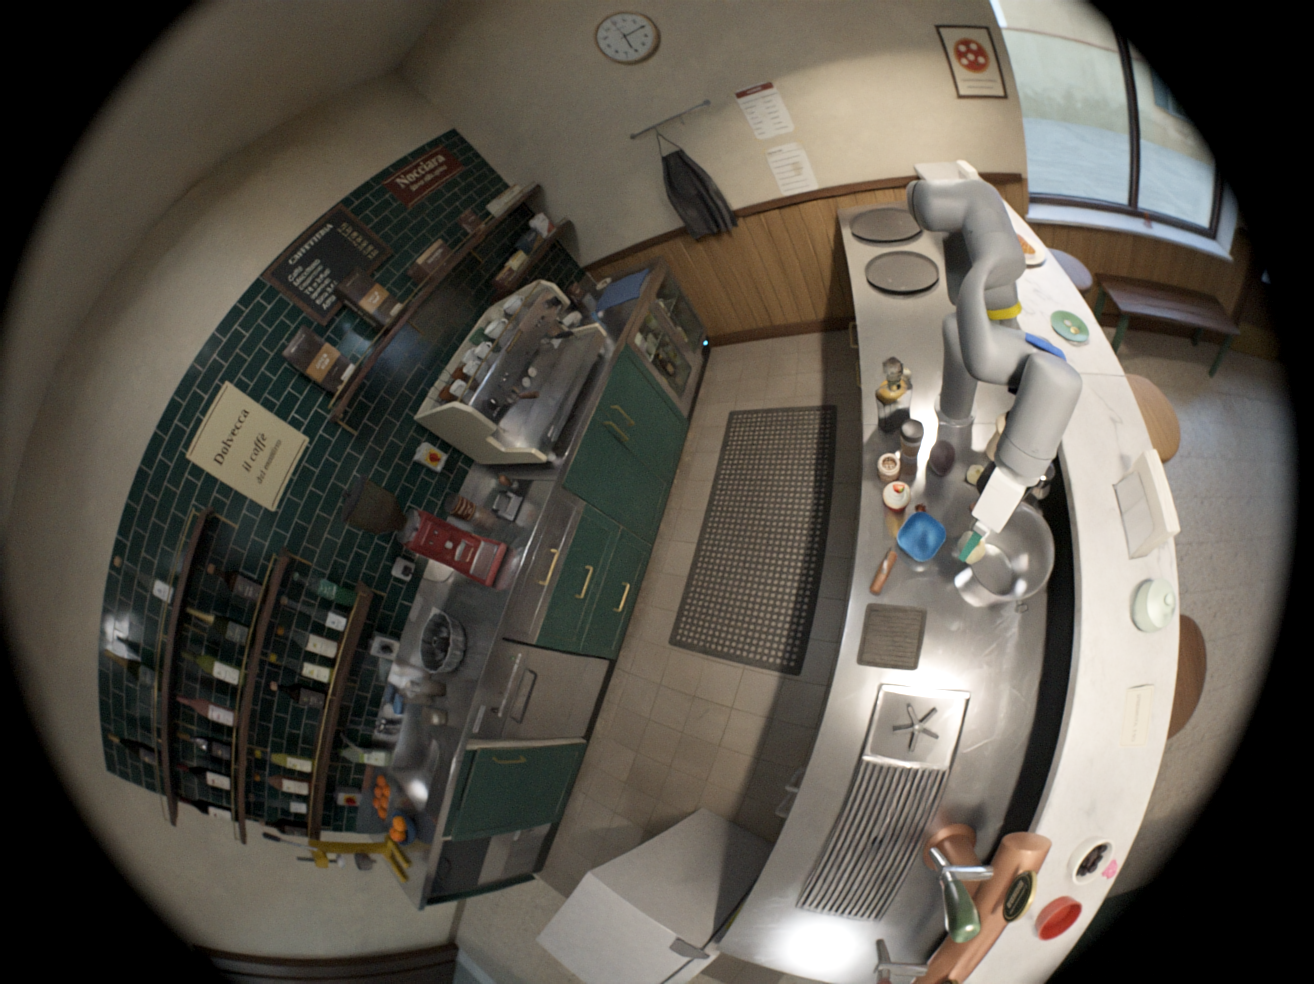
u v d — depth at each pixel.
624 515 1.830
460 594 1.457
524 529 1.426
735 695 1.490
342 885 0.708
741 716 1.420
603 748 1.649
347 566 1.261
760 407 2.240
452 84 1.113
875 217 1.243
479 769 1.092
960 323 0.322
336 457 1.233
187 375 0.653
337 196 1.021
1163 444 0.318
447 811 0.934
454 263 1.417
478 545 1.443
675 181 1.562
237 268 0.743
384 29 0.523
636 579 1.916
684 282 2.284
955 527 0.636
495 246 1.790
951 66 0.465
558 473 1.485
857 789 0.480
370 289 1.182
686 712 1.558
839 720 0.587
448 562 1.331
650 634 1.883
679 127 1.303
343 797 0.945
